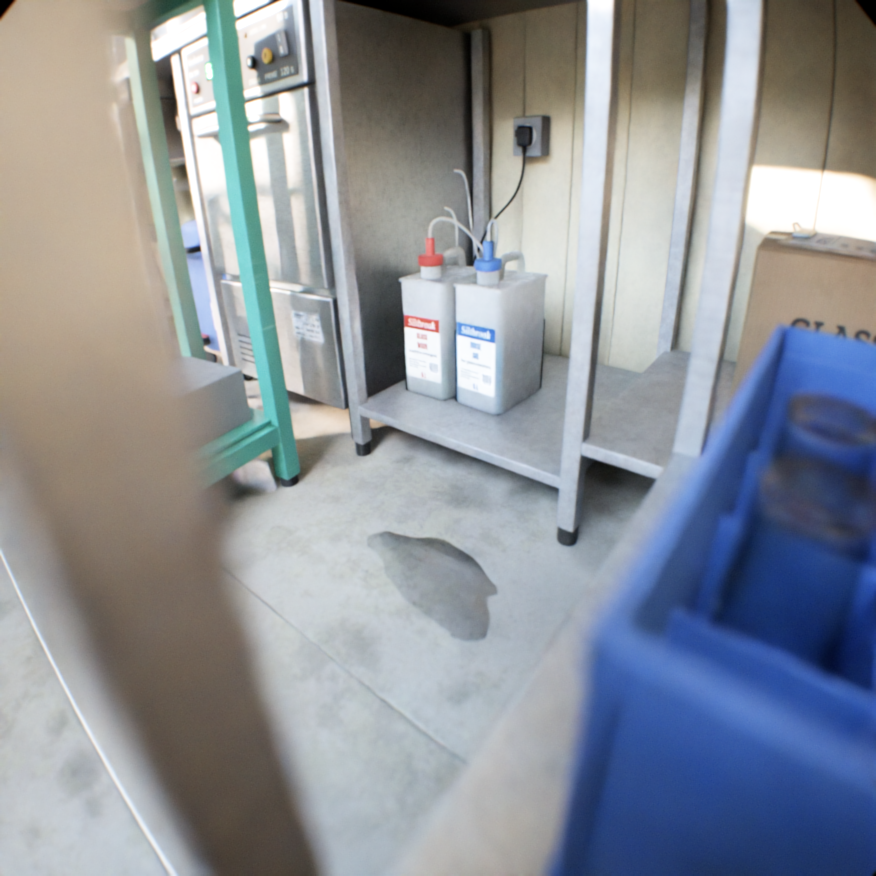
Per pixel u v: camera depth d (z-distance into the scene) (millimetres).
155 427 78
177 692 92
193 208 2413
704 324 558
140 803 534
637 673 154
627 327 1273
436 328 1089
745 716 132
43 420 65
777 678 235
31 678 677
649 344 1251
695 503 228
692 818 161
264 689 111
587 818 200
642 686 154
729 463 305
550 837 270
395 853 496
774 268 654
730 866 156
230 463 946
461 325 1056
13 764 558
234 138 810
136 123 65
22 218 57
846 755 117
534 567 859
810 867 133
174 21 1365
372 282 1156
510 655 708
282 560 900
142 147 66
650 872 185
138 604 82
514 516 984
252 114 1018
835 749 119
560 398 1142
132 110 64
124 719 84
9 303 58
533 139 1204
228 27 749
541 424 1035
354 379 1123
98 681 79
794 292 648
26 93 53
